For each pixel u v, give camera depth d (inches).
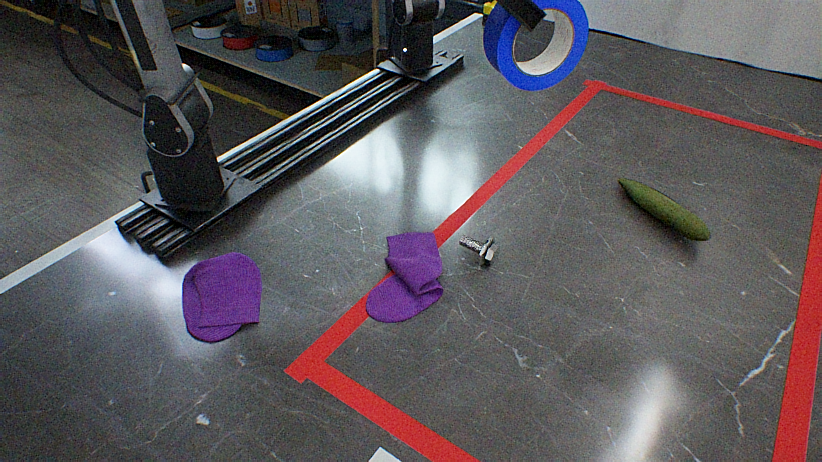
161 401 22.49
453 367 23.87
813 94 44.52
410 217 31.87
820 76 46.66
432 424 21.78
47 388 22.92
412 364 23.98
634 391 23.01
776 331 25.54
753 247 30.07
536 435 21.45
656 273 28.45
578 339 25.10
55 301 26.66
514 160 36.62
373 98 42.18
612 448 21.06
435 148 37.73
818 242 30.42
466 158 36.78
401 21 42.64
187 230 29.60
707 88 45.23
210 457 20.67
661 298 27.10
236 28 115.39
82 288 27.34
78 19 20.72
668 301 26.95
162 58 25.59
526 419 21.98
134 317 25.92
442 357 24.27
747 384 23.31
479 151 37.47
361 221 31.56
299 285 27.60
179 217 30.09
